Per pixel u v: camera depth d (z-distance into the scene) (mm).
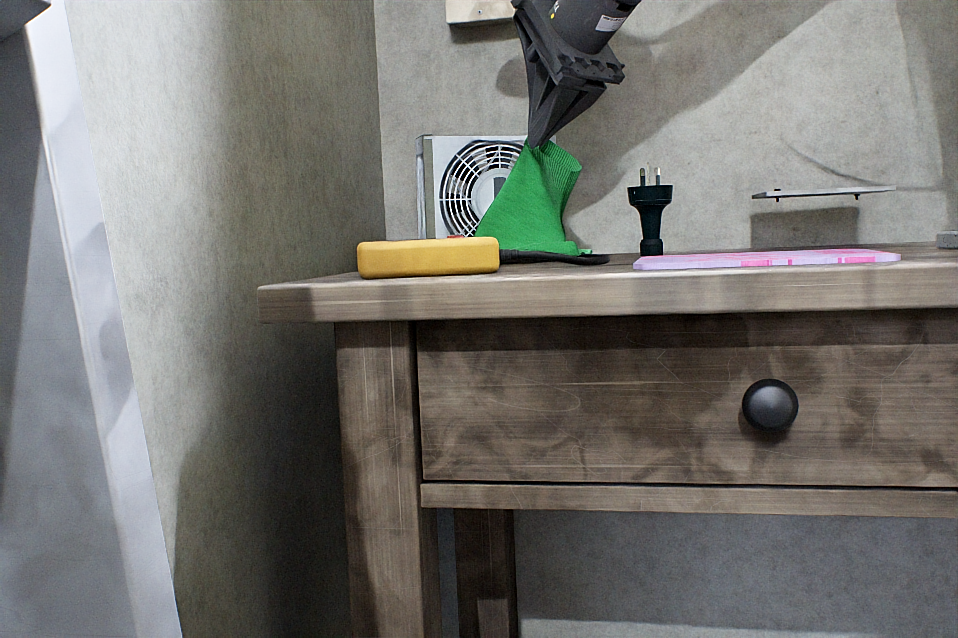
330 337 903
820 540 1009
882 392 601
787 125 975
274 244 785
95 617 292
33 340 287
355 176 982
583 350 640
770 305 565
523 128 1033
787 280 562
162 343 613
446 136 906
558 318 641
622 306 584
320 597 863
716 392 623
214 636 671
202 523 658
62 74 291
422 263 658
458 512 990
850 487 619
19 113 281
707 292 572
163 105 621
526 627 1089
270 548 763
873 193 964
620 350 634
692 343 624
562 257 702
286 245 808
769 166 983
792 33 965
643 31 996
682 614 1048
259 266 756
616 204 1020
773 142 980
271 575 764
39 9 272
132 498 294
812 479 616
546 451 652
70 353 285
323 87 900
